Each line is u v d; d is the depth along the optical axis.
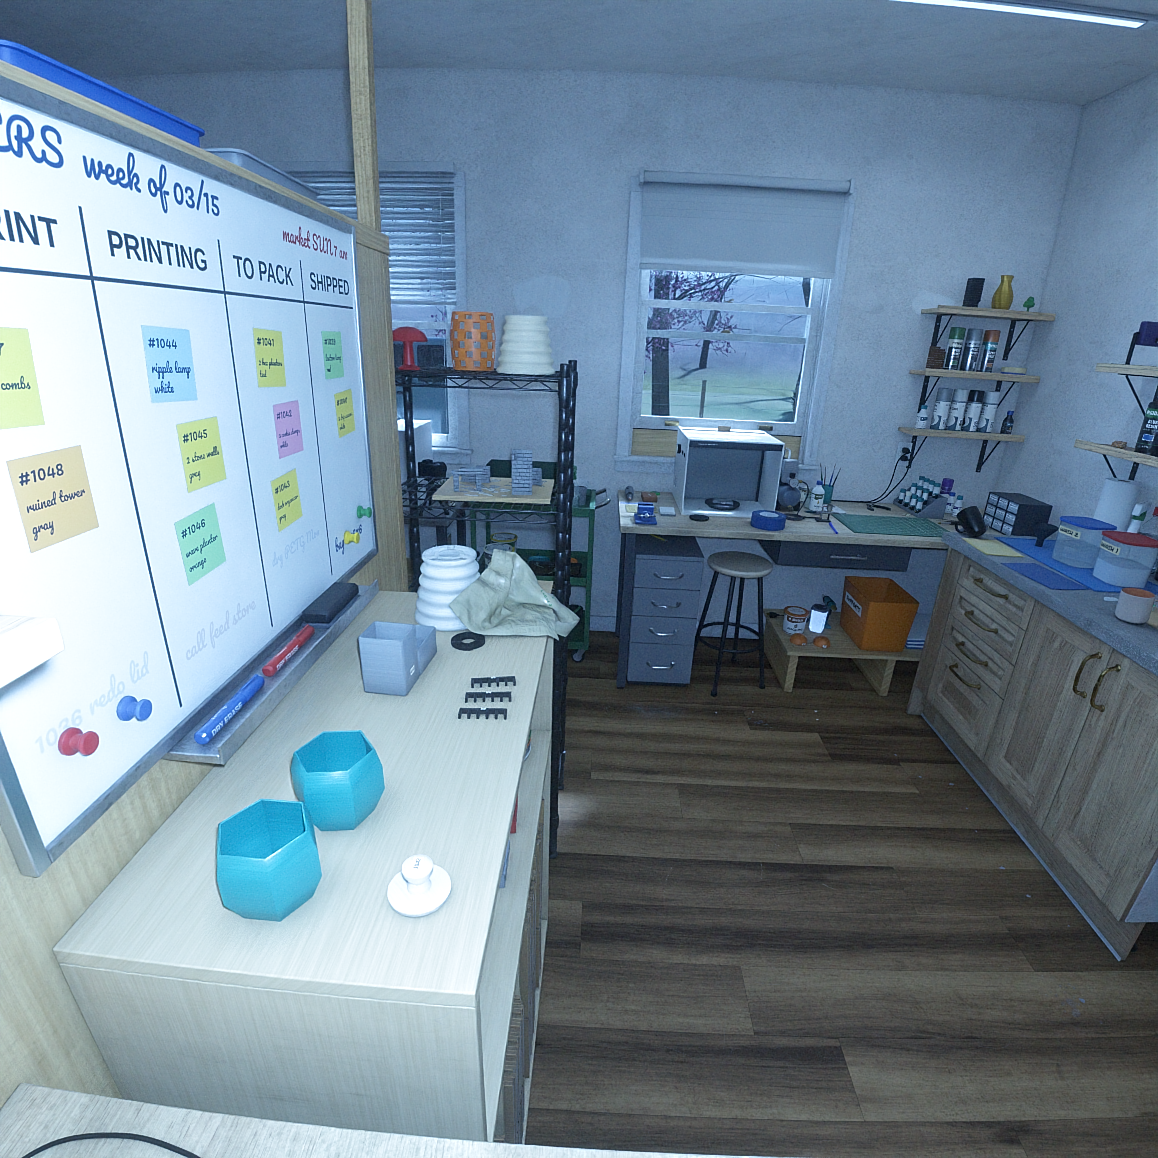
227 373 0.736
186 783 0.710
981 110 2.469
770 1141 1.191
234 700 0.726
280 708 0.892
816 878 1.842
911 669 3.107
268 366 0.826
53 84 0.468
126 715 0.587
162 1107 0.475
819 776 2.297
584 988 1.496
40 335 0.475
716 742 2.480
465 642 1.111
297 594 0.948
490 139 2.590
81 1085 0.547
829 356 2.840
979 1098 1.262
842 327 2.807
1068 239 2.547
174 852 0.631
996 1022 1.422
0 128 0.421
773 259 2.687
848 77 2.405
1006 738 2.034
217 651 0.746
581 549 3.242
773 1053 1.358
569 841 1.956
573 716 2.618
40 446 0.483
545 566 3.001
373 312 1.225
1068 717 1.759
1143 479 2.152
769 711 2.706
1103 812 1.604
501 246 2.742
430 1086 0.561
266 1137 0.462
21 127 0.438
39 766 0.494
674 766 2.329
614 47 2.276
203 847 0.641
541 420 3.013
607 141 2.578
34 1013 0.497
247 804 0.705
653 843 1.960
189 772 0.716
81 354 0.518
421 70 2.502
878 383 2.888
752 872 1.859
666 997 1.481
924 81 2.382
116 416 0.564
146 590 0.617
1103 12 1.730
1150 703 1.487
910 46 2.111
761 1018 1.435
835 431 2.976
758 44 2.190
